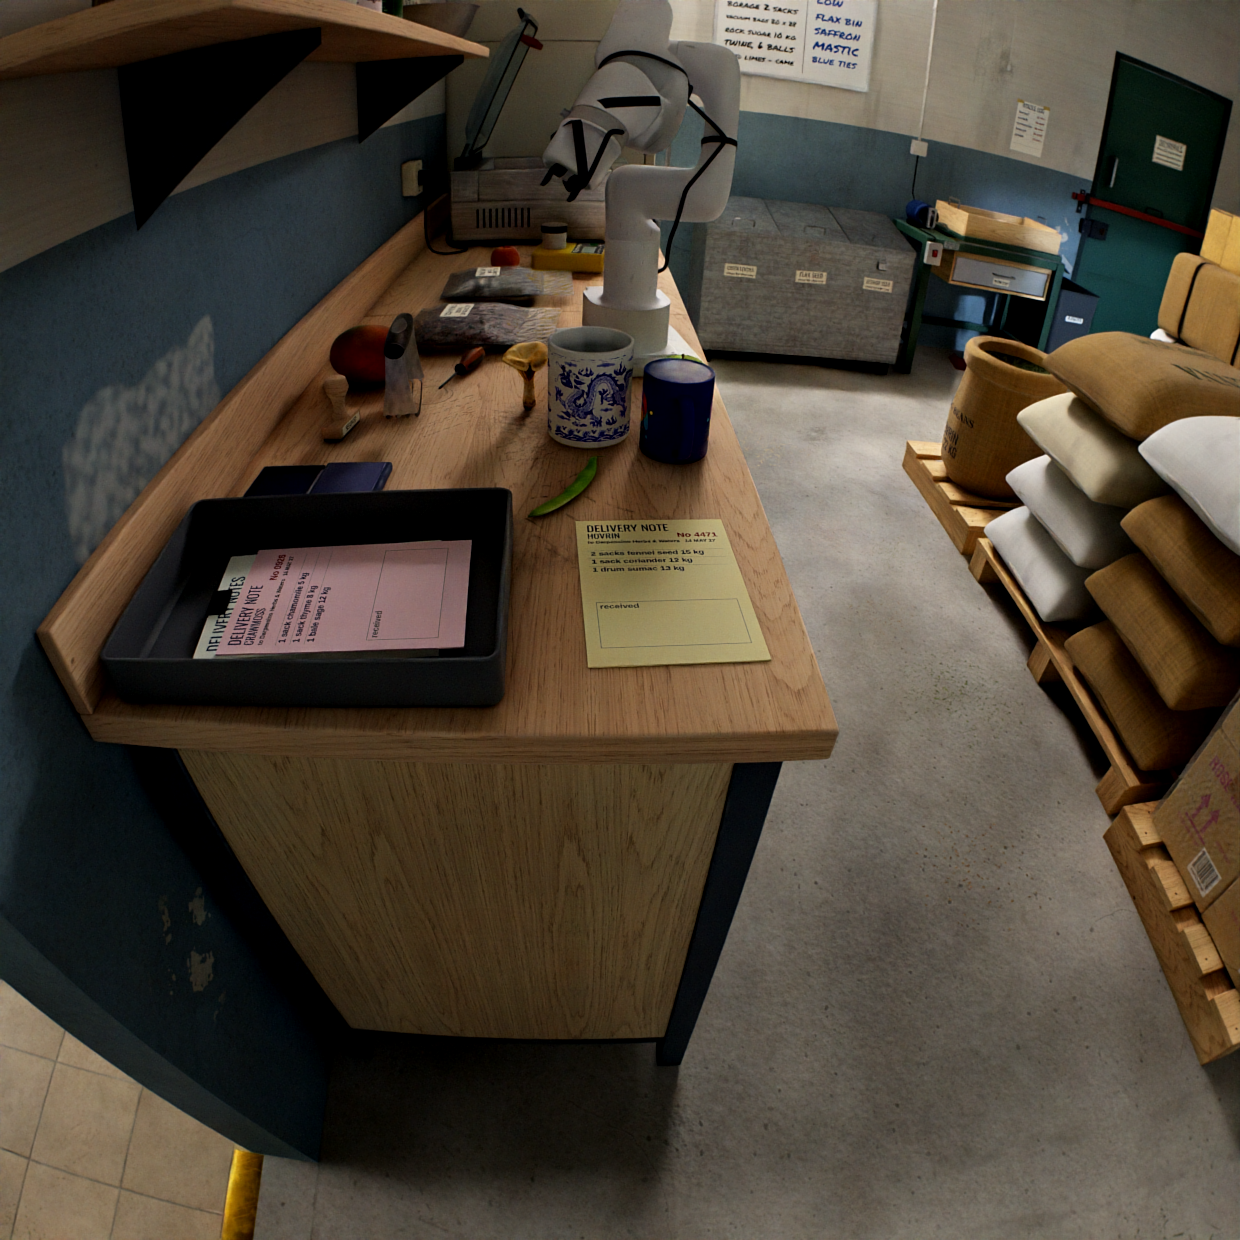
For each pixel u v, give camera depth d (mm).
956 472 2445
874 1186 931
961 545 2353
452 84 1861
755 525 775
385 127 1344
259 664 514
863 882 1413
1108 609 1579
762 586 694
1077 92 3096
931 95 3189
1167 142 3211
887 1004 1200
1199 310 2047
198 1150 892
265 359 883
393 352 841
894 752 1689
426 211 1618
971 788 1603
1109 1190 860
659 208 968
